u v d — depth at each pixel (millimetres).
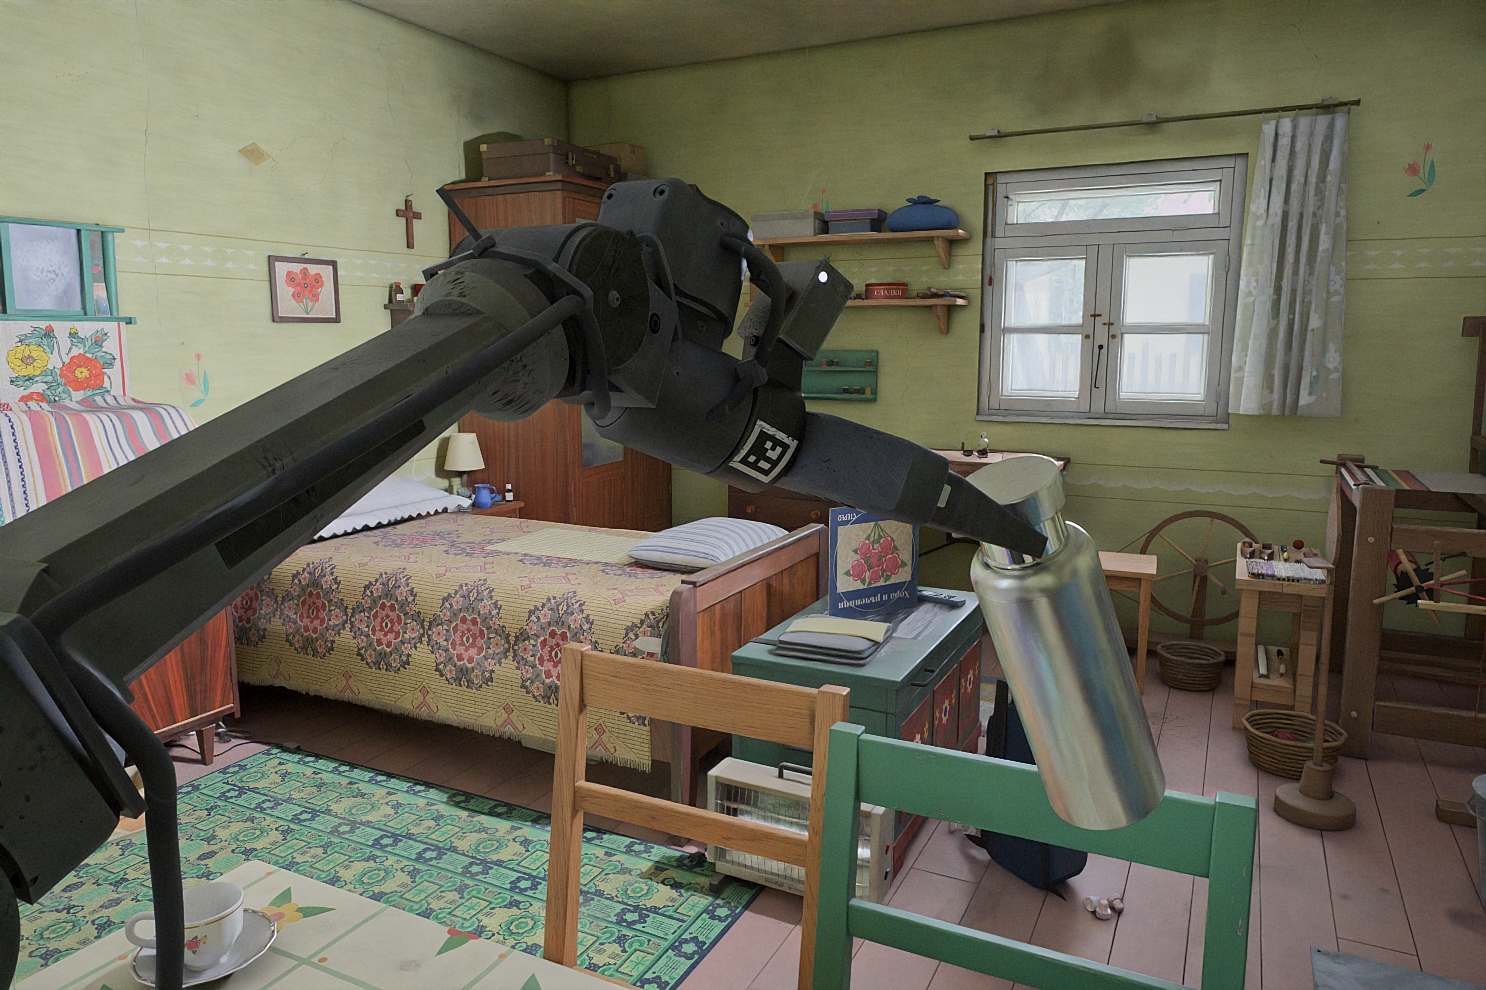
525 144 4175
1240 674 3167
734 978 1971
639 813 1256
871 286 4280
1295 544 3450
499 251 335
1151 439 4032
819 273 448
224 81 3389
